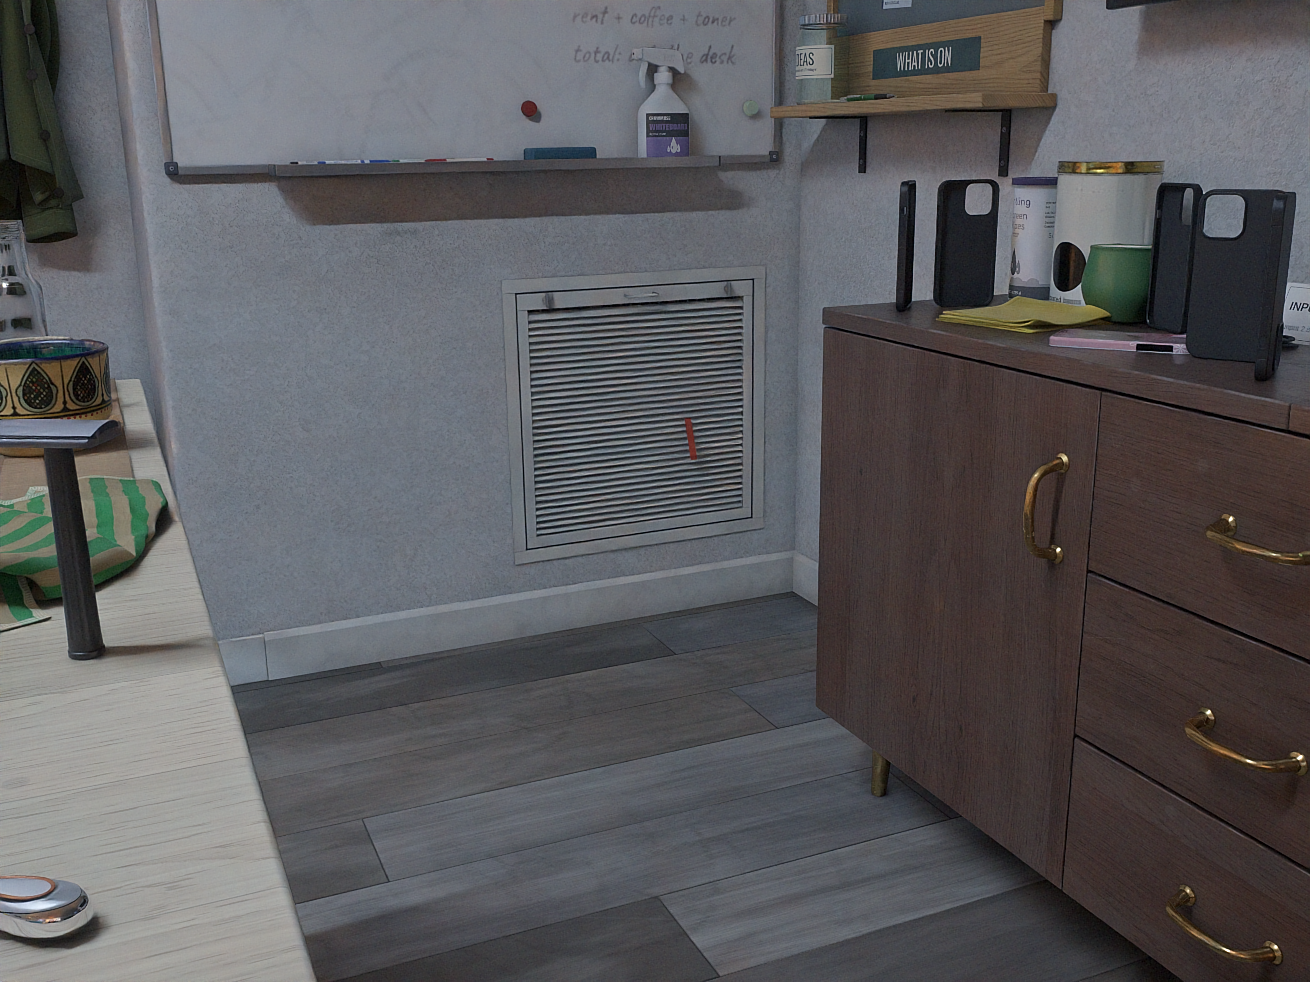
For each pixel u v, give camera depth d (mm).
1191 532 1175
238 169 2096
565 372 2433
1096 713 1322
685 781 1936
